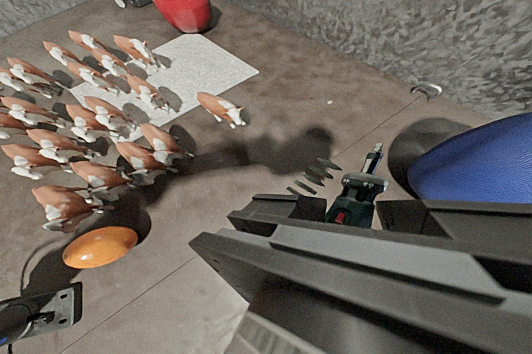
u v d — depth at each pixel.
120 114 0.285
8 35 0.503
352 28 0.319
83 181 0.311
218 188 0.285
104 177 0.235
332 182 0.273
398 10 0.256
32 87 0.352
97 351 0.221
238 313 0.223
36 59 0.451
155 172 0.249
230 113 0.244
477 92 0.273
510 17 0.197
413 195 0.256
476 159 0.148
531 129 0.133
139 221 0.276
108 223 0.279
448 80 0.285
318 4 0.324
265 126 0.320
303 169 0.284
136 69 0.400
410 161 0.274
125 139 0.331
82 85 0.395
